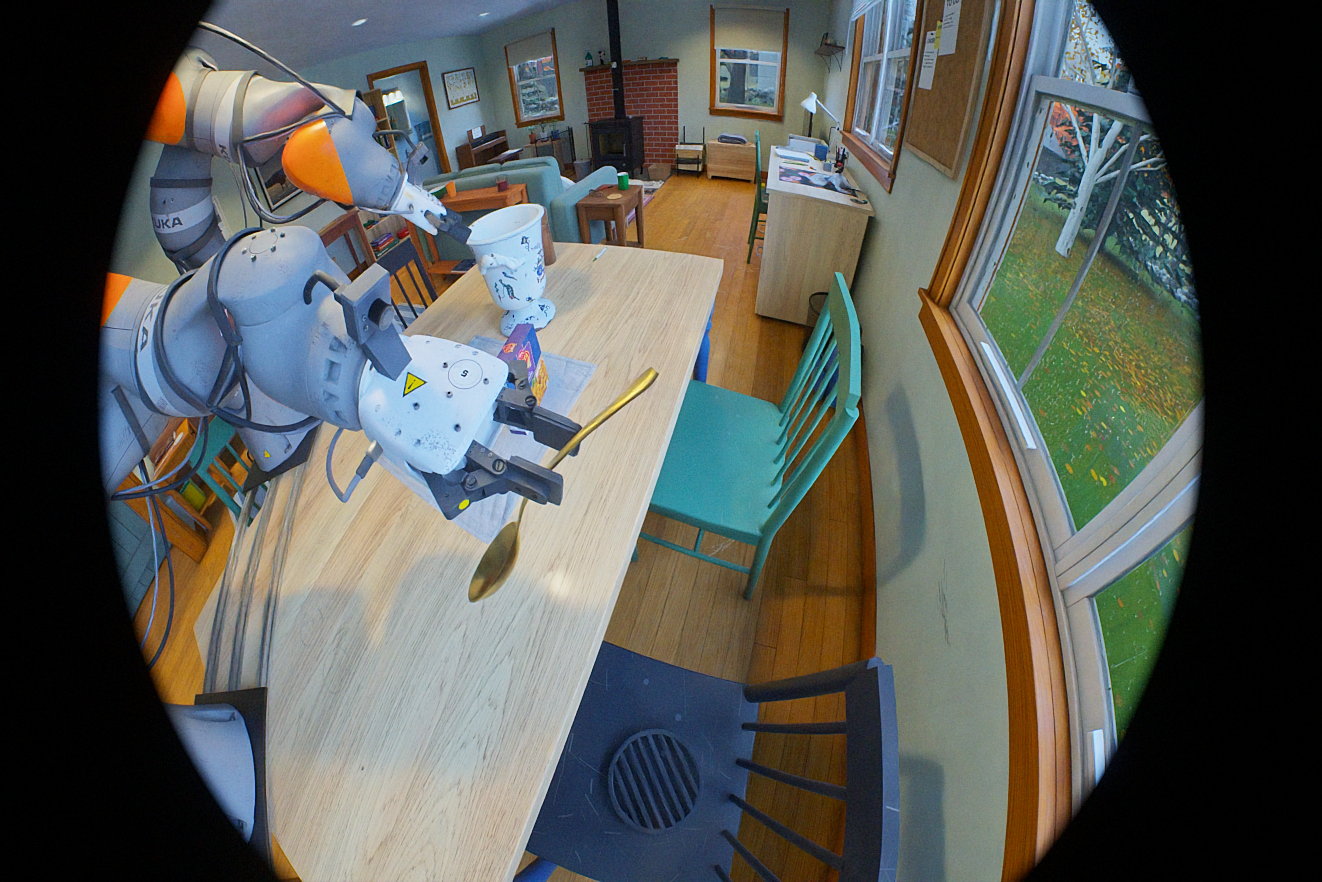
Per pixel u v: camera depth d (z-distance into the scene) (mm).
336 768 227
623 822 404
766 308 2030
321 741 244
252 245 150
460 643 374
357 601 392
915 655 616
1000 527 444
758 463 892
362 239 2925
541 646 380
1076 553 270
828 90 2942
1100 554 220
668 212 3406
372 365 217
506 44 3941
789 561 1144
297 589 384
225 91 170
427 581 428
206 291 127
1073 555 276
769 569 1133
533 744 301
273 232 166
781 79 3415
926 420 858
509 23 3749
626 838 384
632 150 4024
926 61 774
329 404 193
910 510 856
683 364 707
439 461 195
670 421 613
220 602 307
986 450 511
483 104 4559
